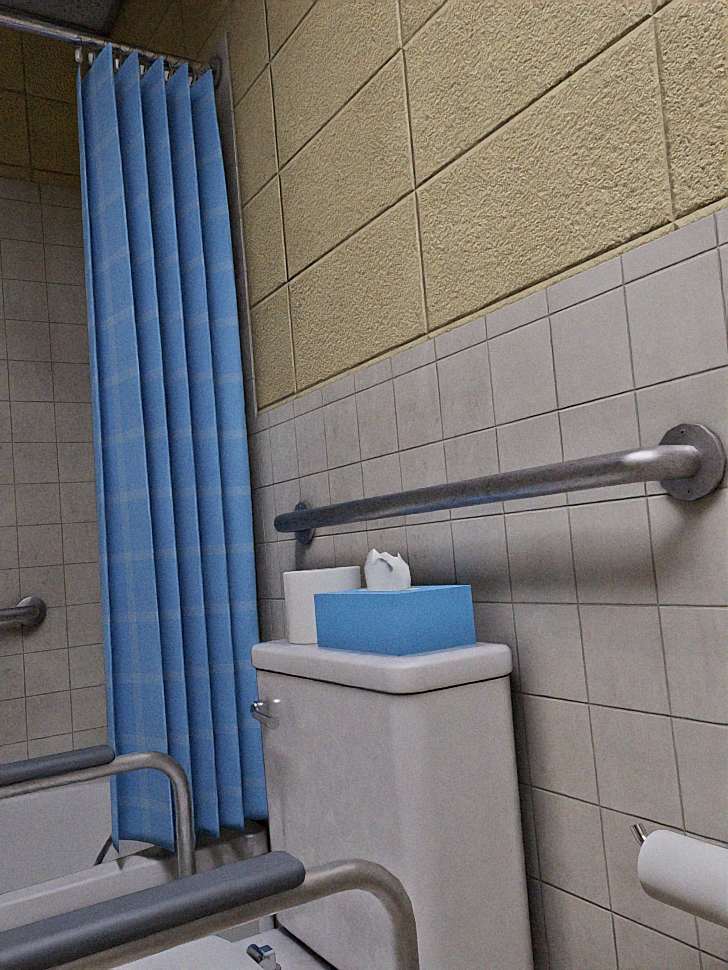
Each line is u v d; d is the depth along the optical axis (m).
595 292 0.889
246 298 1.661
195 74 1.862
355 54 1.292
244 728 1.589
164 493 1.524
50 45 2.347
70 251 2.306
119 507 1.560
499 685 0.968
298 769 1.122
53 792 2.068
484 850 0.936
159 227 1.618
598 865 0.915
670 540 0.818
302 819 1.118
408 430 1.194
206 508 1.591
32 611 2.098
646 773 0.854
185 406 1.555
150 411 1.558
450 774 0.922
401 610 0.959
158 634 1.471
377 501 1.139
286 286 1.521
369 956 0.983
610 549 0.883
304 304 1.464
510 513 1.014
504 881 0.946
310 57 1.414
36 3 2.276
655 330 0.825
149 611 1.492
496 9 1.017
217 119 1.751
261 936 1.199
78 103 1.629
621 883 0.888
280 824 1.178
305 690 1.094
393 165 1.214
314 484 1.443
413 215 1.176
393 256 1.222
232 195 1.700
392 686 0.912
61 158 2.328
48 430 2.226
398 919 0.752
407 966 0.750
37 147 2.298
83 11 2.319
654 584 0.836
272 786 1.196
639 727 0.859
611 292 0.870
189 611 1.556
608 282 0.873
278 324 1.555
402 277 1.204
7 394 2.184
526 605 0.996
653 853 0.728
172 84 1.664
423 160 1.152
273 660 1.166
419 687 0.908
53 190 2.301
